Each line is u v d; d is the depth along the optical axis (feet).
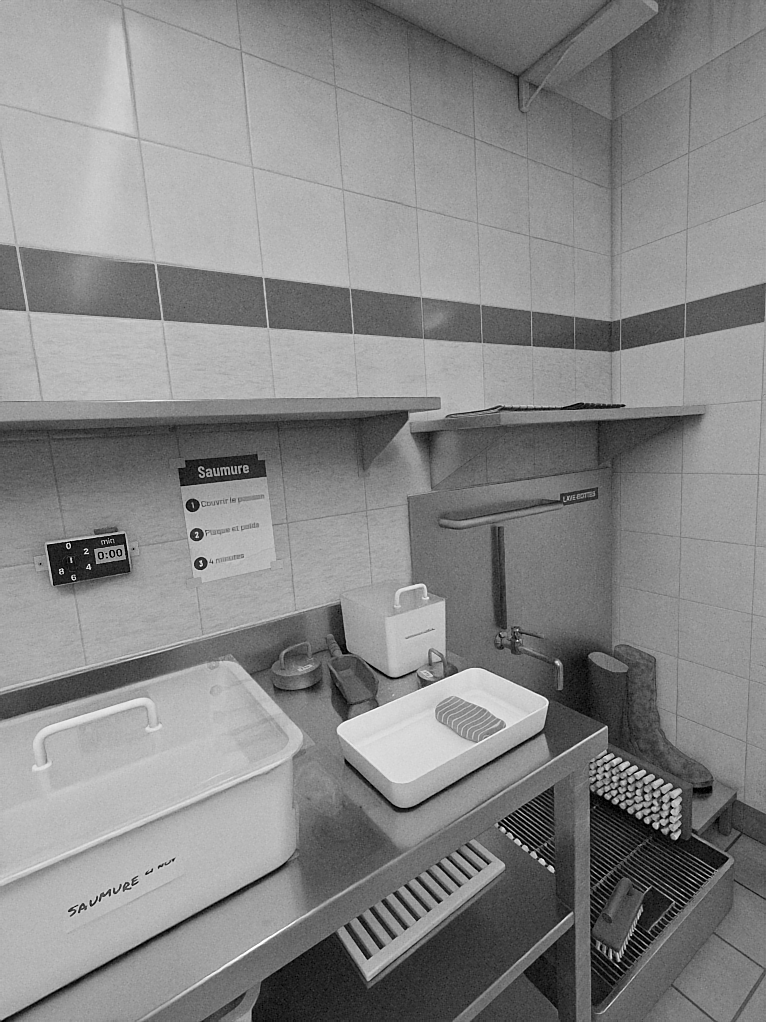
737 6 4.142
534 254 4.644
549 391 4.928
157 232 2.896
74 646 2.844
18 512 2.646
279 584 3.510
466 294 4.230
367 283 3.692
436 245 4.012
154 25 2.799
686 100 4.538
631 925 3.601
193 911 1.638
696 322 4.720
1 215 2.503
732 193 4.347
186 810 1.574
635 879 4.082
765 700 4.677
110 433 2.852
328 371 3.578
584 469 5.345
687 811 4.343
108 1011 1.381
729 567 4.775
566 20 3.771
